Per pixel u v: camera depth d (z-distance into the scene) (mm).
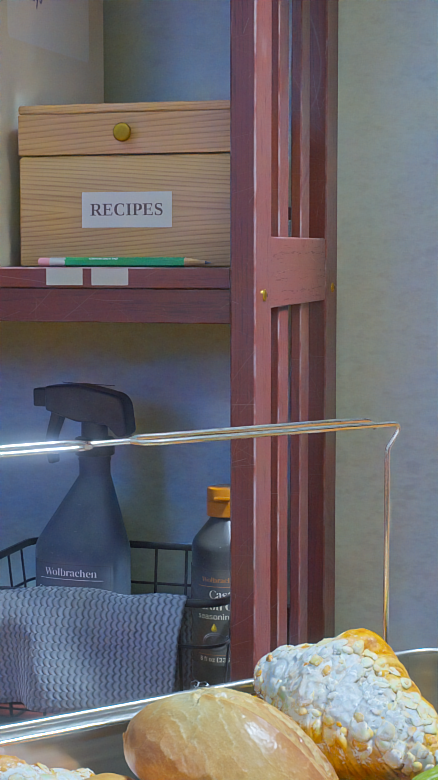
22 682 1153
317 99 1276
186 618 1144
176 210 1111
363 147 1331
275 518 1165
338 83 1332
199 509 1402
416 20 1308
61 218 1137
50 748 909
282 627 1185
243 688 984
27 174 1141
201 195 1105
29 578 1362
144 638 1122
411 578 1353
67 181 1133
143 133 1113
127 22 1379
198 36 1362
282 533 1177
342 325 1350
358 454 1356
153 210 1116
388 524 1034
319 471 1305
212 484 1397
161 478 1410
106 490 1301
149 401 1406
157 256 1119
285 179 1158
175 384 1398
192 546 1274
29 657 1143
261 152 1066
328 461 1315
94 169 1126
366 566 1364
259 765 796
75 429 1429
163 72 1374
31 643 1143
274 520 1165
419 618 1354
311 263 1235
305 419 1246
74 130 1128
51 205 1138
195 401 1394
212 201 1103
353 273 1343
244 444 1072
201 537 1265
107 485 1303
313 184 1284
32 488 1446
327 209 1286
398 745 874
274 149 1139
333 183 1307
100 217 1128
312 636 1320
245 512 1076
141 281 1088
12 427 1446
